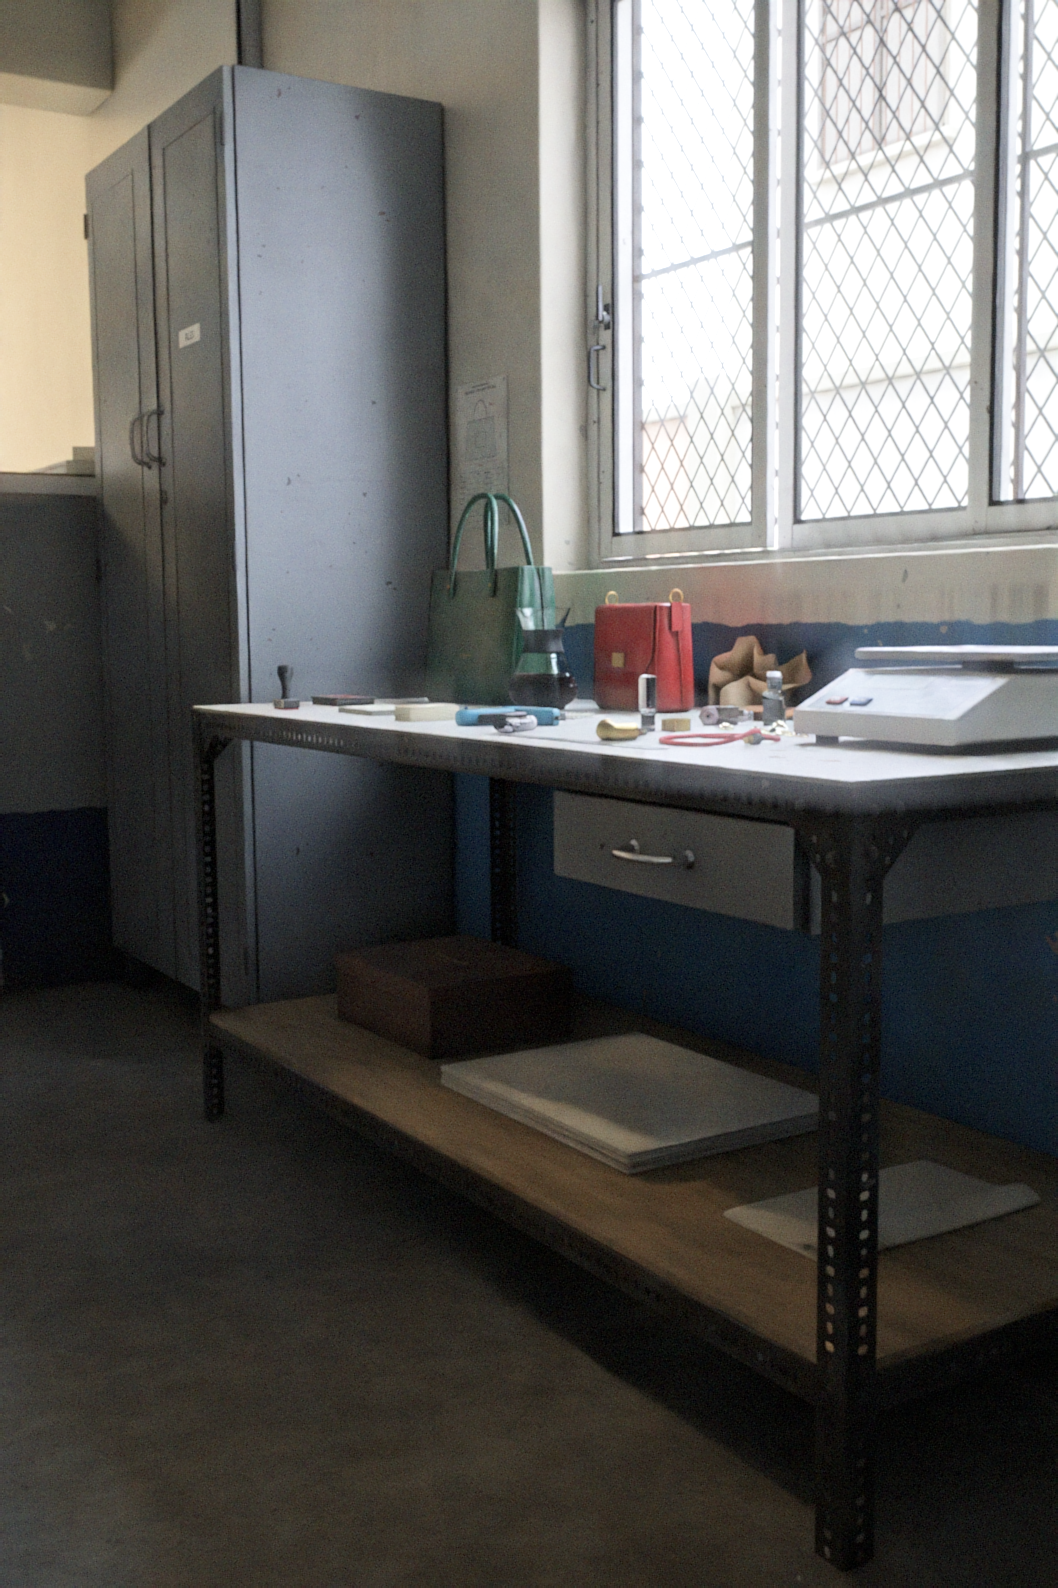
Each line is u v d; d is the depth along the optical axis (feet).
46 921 13.122
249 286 10.306
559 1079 7.804
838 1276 4.948
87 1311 6.984
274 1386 6.282
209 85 10.297
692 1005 9.242
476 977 8.736
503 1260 7.501
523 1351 6.564
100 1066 10.859
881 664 7.782
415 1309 6.975
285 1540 5.226
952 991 7.525
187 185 10.731
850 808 4.771
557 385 10.226
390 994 8.879
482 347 10.746
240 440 10.368
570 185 10.152
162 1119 9.684
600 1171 6.782
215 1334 6.747
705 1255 5.875
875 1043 4.900
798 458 9.012
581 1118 7.190
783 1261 5.814
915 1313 5.370
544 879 10.514
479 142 10.611
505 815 10.669
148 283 11.461
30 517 12.780
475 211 10.710
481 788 11.135
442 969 8.944
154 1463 5.713
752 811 5.165
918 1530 5.252
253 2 13.383
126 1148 9.154
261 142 10.267
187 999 12.777
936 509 8.155
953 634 7.378
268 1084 10.400
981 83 7.608
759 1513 5.360
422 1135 7.311
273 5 13.202
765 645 8.498
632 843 5.708
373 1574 5.035
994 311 7.642
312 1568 5.070
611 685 8.603
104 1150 9.122
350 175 10.612
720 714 7.290
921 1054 7.722
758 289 8.905
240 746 10.572
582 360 10.311
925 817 4.942
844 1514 5.004
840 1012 4.864
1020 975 7.172
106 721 12.980
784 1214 6.255
